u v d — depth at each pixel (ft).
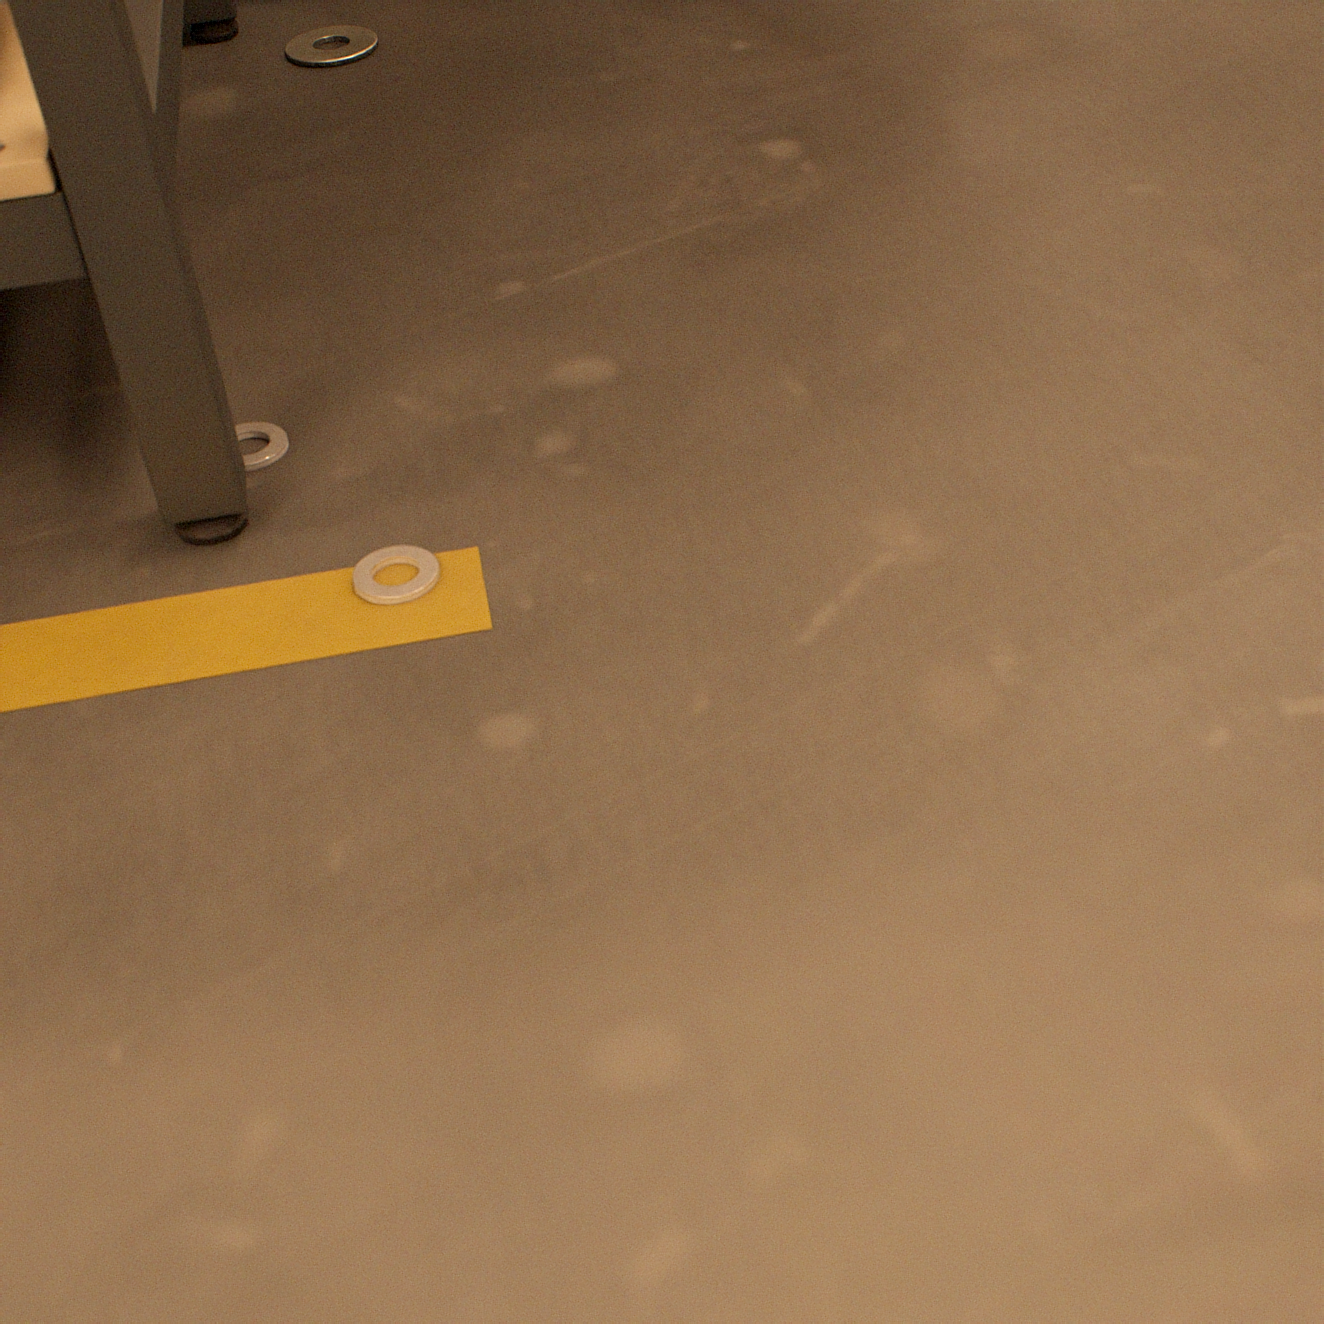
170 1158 1.568
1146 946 1.672
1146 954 1.665
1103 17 3.286
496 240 2.796
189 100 3.278
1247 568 2.075
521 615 2.099
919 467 2.268
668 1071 1.602
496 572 2.164
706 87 3.171
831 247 2.709
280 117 3.196
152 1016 1.688
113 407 2.503
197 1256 1.494
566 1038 1.637
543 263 2.731
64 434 2.459
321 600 2.143
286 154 3.079
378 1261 1.480
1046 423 2.322
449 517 2.254
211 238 2.864
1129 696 1.927
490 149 3.041
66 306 2.729
